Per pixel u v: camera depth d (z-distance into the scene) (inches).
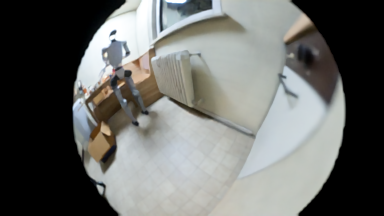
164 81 36.73
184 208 12.12
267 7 4.88
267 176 5.00
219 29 15.75
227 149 27.26
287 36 5.80
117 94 23.05
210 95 32.57
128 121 37.93
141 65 57.51
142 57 45.56
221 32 16.13
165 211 9.97
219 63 22.71
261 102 21.54
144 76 44.08
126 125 35.39
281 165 4.04
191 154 26.31
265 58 14.44
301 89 4.55
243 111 27.36
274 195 2.32
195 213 11.07
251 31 12.09
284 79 11.10
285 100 8.94
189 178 20.00
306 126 2.96
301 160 2.17
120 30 20.91
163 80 37.45
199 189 17.40
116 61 16.34
